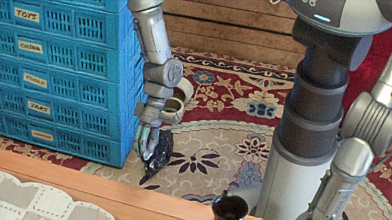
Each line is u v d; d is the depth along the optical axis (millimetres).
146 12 1092
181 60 2555
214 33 2537
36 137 2078
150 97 1187
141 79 2027
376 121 893
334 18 1005
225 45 2570
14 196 1306
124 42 1739
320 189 968
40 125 2029
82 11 1657
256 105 2370
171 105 2312
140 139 1182
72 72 1821
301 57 2529
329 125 1258
